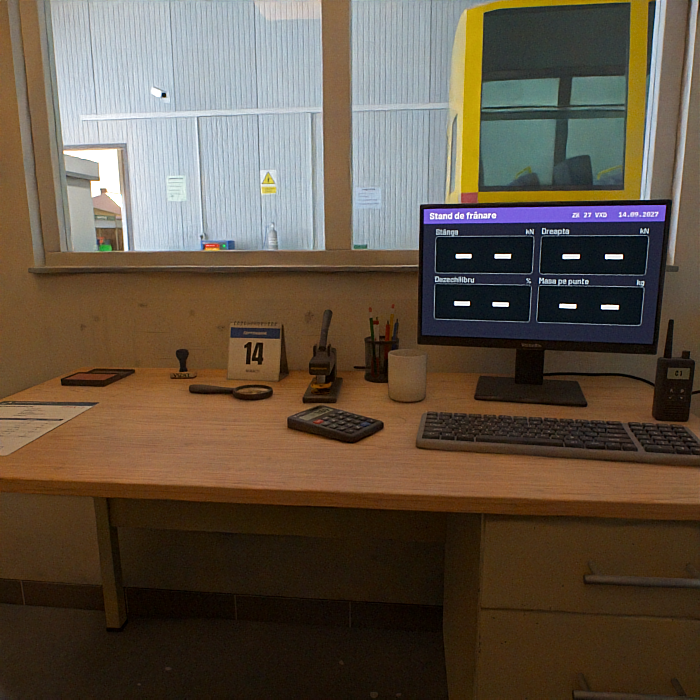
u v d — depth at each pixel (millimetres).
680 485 762
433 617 1574
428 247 1204
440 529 1441
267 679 1419
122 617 1602
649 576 762
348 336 1448
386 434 974
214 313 1472
